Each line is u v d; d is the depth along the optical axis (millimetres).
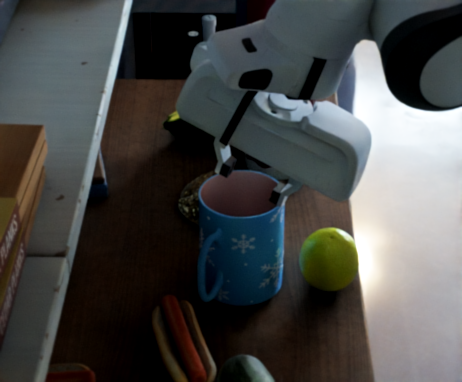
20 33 1035
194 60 1095
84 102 925
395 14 954
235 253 1191
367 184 3080
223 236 1183
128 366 1149
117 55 1018
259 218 1170
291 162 1087
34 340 675
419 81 927
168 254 1311
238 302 1227
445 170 3143
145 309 1226
